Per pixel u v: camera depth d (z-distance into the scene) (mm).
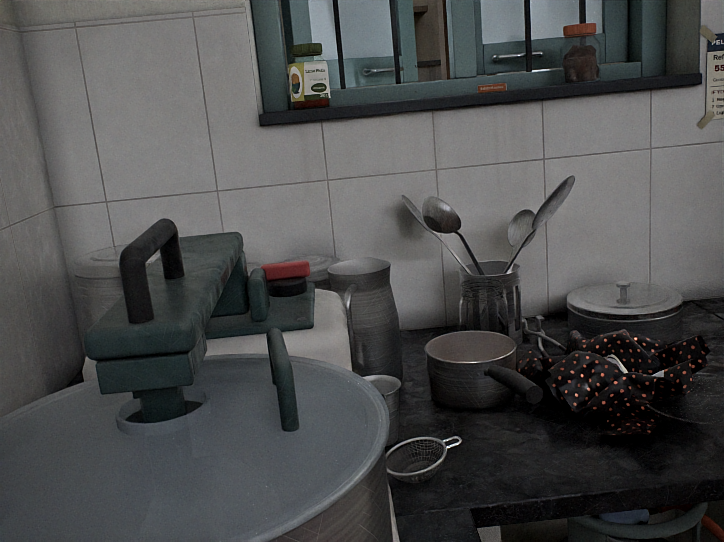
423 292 1370
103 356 339
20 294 1117
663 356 1023
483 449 912
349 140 1294
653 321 1173
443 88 1408
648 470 830
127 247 341
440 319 1385
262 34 1365
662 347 1083
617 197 1348
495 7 1449
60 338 1257
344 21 1525
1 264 1064
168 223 406
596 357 998
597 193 1344
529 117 1304
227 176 1297
